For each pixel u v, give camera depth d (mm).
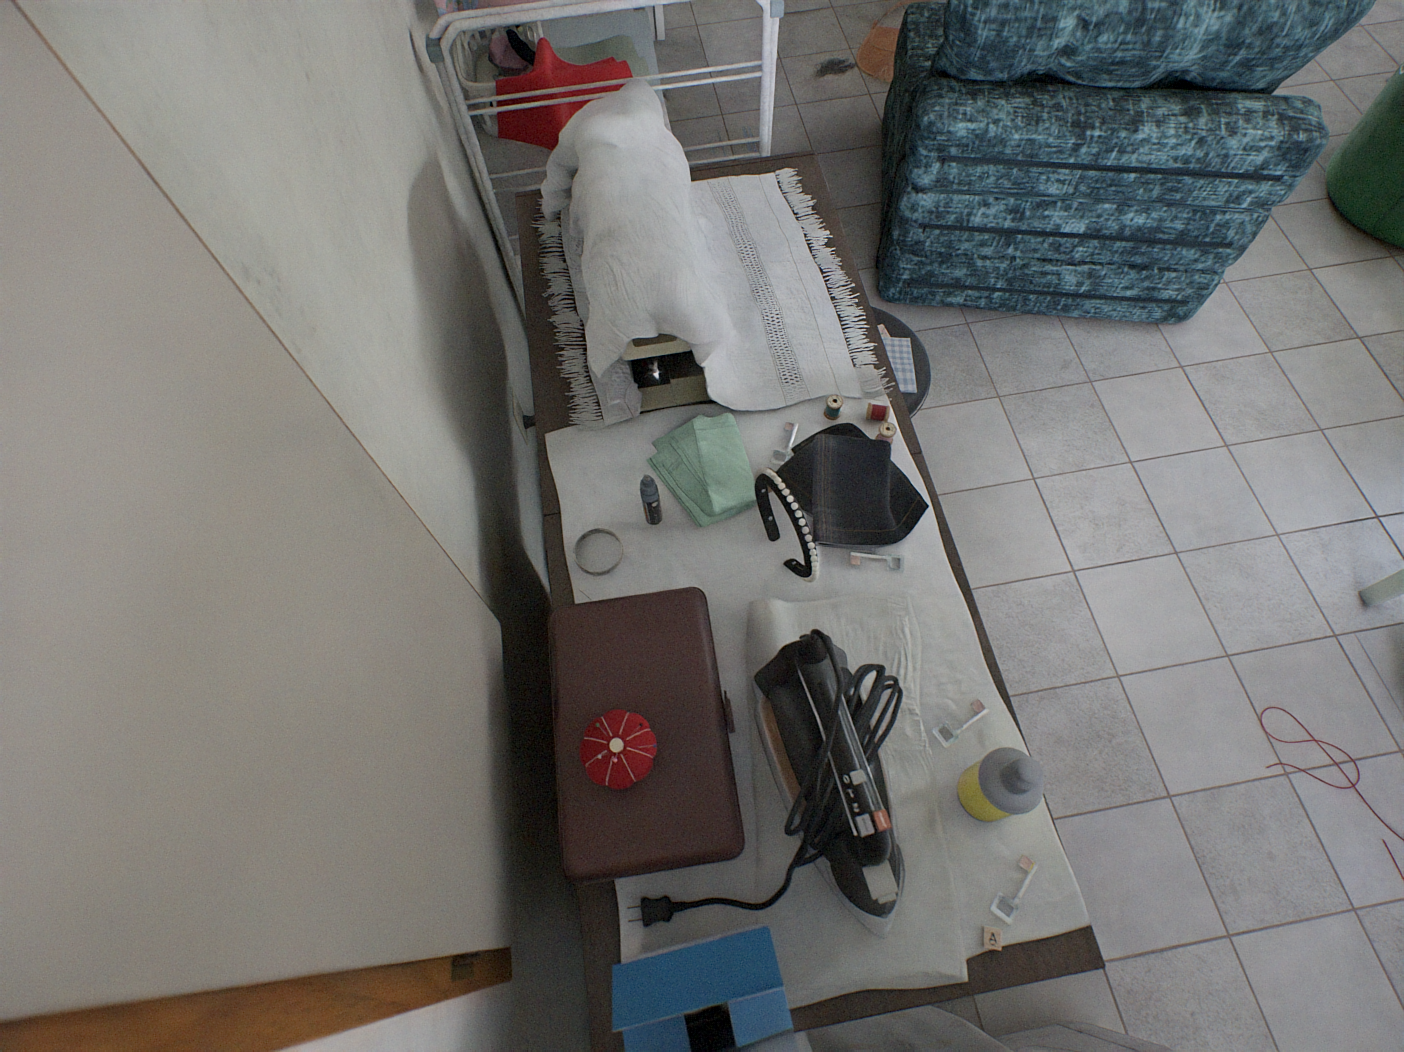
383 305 854
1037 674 1713
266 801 405
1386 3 2787
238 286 503
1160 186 1756
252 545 433
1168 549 1842
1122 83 1710
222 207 535
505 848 845
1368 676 1693
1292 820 1566
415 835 598
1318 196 2358
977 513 1898
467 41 1545
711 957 611
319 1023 452
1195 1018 1418
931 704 944
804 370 1170
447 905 641
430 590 736
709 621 906
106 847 294
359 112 884
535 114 1439
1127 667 1715
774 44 1318
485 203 1506
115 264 356
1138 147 1679
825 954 822
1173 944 1472
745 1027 584
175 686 349
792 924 837
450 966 672
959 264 2030
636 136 1062
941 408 2040
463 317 1256
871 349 1196
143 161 452
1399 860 1528
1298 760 1618
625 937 838
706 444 1098
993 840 873
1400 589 1677
